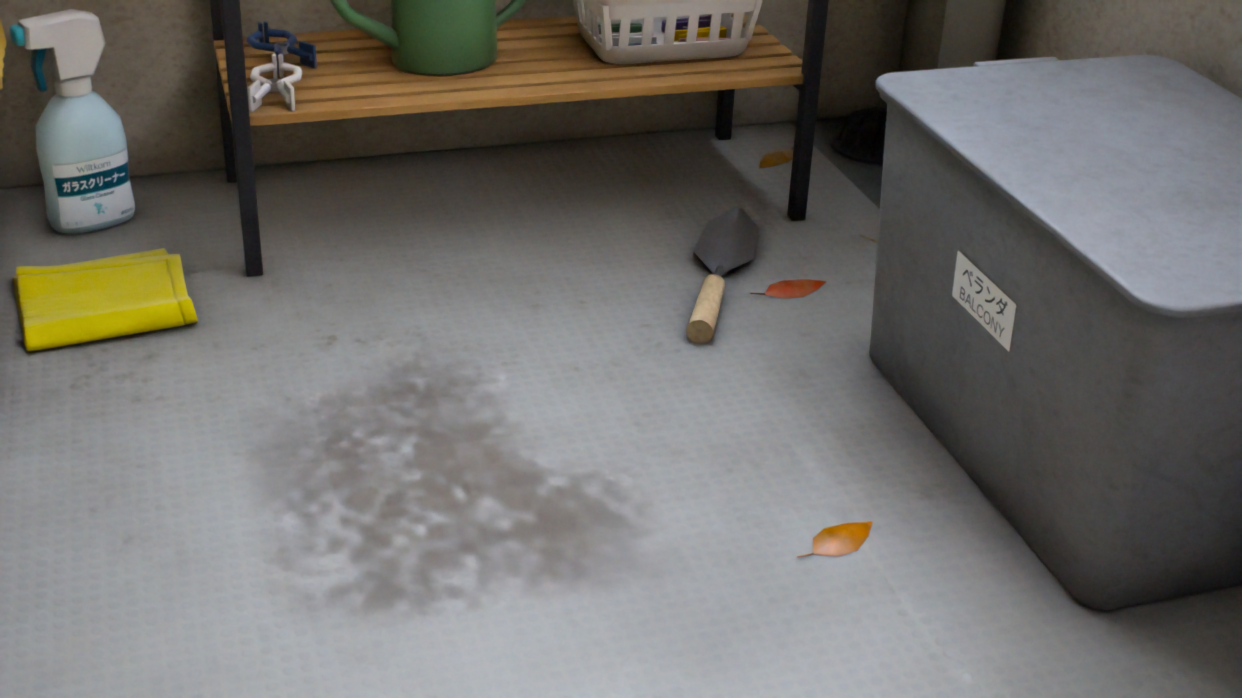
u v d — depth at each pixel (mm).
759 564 1125
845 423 1293
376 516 1157
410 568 1105
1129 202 1071
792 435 1274
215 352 1354
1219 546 1087
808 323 1440
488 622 1058
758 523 1168
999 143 1155
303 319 1410
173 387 1302
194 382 1310
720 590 1097
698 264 1536
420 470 1211
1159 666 1044
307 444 1236
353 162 1720
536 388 1323
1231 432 1025
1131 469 1020
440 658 1025
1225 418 1016
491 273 1502
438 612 1065
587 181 1699
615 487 1201
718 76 1542
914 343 1287
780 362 1376
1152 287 961
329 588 1082
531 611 1070
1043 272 1071
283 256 1517
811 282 1502
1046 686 1023
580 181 1698
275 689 993
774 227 1616
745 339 1410
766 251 1567
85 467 1196
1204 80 1296
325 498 1174
